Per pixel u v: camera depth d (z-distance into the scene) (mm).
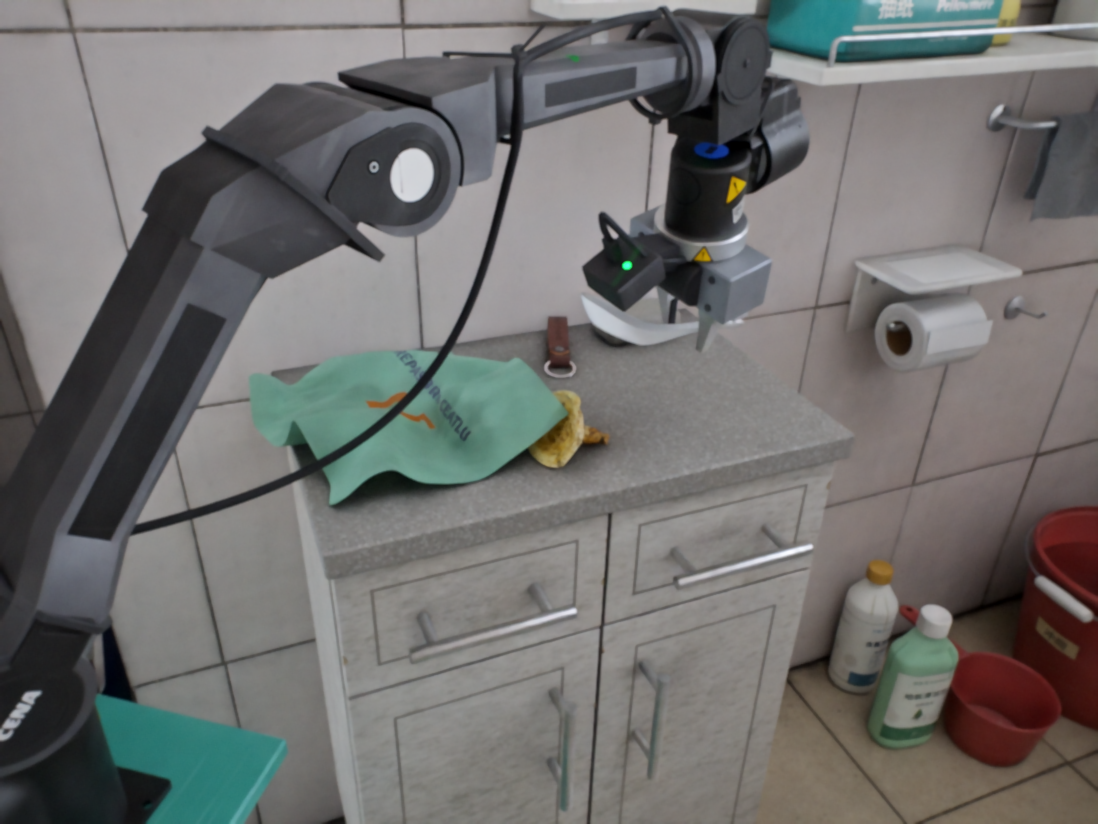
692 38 525
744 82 563
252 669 1022
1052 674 1372
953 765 1307
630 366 875
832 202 1019
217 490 894
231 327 383
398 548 636
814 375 1146
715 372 868
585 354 896
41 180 703
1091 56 863
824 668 1463
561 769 797
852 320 1112
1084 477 1515
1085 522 1459
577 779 879
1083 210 1101
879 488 1316
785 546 773
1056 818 1238
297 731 1097
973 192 1097
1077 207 1096
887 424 1250
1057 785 1284
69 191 714
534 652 764
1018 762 1305
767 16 876
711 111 583
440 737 770
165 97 708
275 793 1135
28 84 670
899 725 1297
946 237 1116
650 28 544
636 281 602
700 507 757
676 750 923
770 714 959
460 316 493
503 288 907
